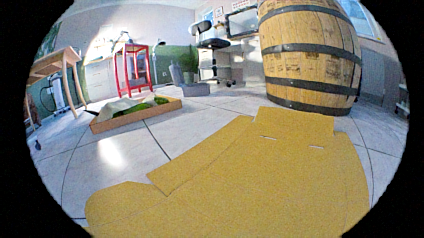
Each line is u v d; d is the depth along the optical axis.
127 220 0.051
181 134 0.324
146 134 0.323
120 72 1.394
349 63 0.222
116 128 0.361
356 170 0.087
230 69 2.095
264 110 0.375
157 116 0.482
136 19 1.390
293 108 0.472
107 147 0.234
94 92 1.164
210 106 0.590
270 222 0.071
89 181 0.100
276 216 0.079
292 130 0.295
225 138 0.291
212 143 0.272
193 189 0.142
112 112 0.369
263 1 0.333
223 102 0.655
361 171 0.076
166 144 0.274
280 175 0.154
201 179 0.164
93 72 1.054
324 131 0.248
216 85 1.597
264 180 0.151
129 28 1.412
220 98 0.760
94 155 0.186
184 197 0.125
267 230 0.059
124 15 1.144
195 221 0.082
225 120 0.410
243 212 0.096
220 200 0.121
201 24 1.001
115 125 0.365
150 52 1.977
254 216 0.087
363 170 0.074
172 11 1.793
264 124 0.350
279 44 0.394
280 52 0.412
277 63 0.460
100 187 0.101
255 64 1.275
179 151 0.246
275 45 0.415
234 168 0.188
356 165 0.098
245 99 0.704
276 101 0.565
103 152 0.208
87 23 0.626
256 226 0.069
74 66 0.544
